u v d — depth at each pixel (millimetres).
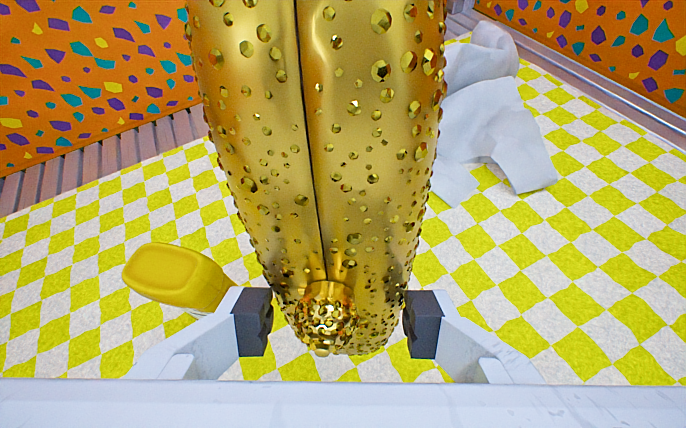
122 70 499
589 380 273
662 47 430
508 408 56
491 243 361
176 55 518
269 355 317
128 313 361
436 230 377
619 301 306
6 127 484
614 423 54
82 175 528
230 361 96
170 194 462
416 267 354
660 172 391
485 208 387
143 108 556
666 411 56
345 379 297
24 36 419
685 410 56
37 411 54
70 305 375
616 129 438
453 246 364
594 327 294
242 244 398
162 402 56
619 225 356
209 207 435
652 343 284
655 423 54
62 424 52
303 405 56
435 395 59
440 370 293
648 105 463
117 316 360
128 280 221
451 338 91
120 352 336
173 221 430
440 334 95
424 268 353
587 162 411
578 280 326
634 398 59
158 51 502
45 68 453
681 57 417
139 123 572
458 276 343
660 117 447
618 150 417
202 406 55
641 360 278
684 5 394
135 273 225
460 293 332
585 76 516
